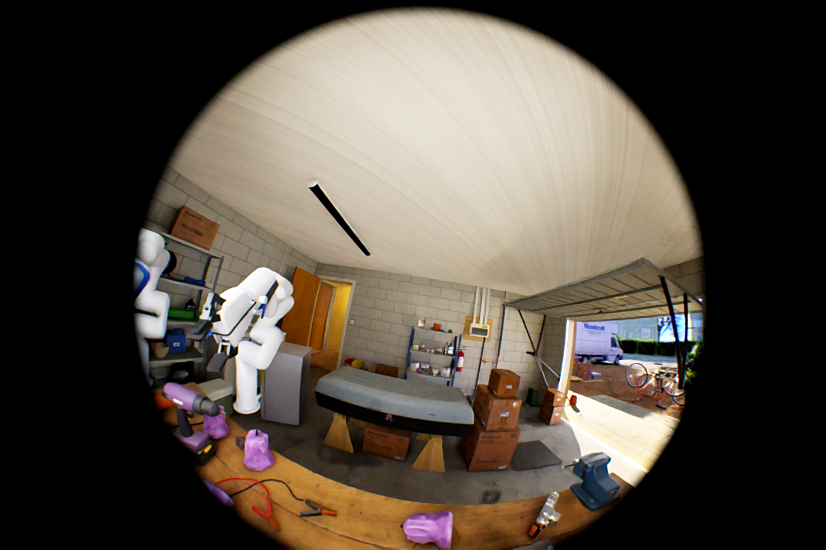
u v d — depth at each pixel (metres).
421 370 2.815
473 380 3.077
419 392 1.430
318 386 1.248
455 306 3.361
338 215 1.455
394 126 0.624
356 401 1.225
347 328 3.347
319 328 4.460
